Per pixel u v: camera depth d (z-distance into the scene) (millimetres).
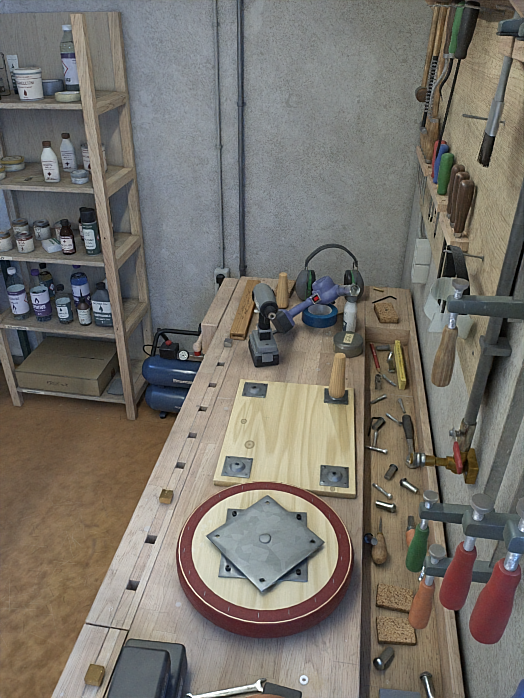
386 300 2065
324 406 1500
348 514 1208
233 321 1871
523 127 804
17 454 2626
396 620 1050
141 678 794
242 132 2352
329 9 2091
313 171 2421
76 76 2264
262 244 2637
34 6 2251
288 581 997
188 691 891
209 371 1670
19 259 2461
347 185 2428
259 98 2301
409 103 2216
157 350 3059
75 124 2477
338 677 911
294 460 1324
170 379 2694
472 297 761
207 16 2172
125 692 777
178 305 2888
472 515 568
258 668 924
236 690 889
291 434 1403
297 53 2189
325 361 1718
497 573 454
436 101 1414
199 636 972
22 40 2324
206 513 1129
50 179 2303
